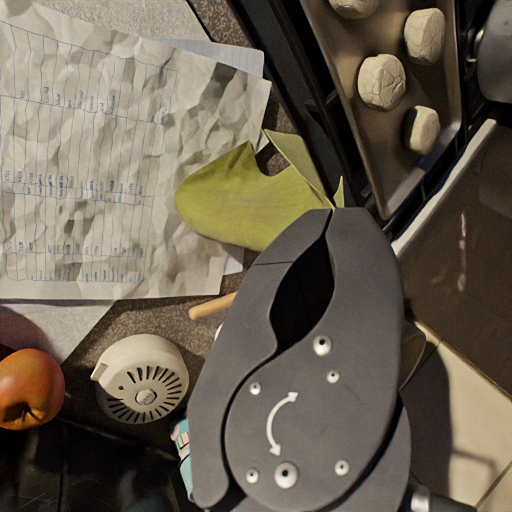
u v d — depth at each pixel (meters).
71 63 0.188
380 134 0.352
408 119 0.357
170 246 0.294
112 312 0.296
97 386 0.287
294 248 0.127
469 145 0.478
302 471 0.067
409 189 0.405
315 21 0.235
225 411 0.085
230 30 0.240
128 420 0.319
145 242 0.279
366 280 0.101
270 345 0.096
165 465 0.382
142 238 0.276
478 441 0.306
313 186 0.164
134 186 0.252
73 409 0.317
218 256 0.332
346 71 0.292
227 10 0.230
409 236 0.455
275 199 0.252
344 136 0.380
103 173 0.235
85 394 0.318
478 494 0.282
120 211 0.255
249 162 0.298
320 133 0.360
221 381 0.092
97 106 0.211
